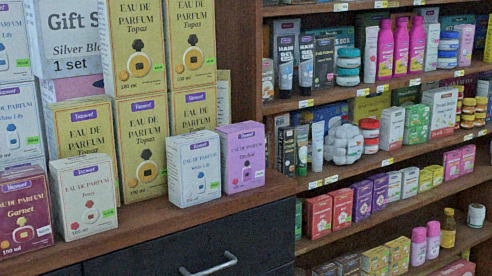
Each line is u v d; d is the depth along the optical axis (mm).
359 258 1585
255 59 1168
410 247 1773
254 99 1200
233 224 1023
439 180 1792
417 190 1736
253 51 1168
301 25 1491
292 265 1149
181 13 953
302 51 1283
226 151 1001
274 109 1232
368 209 1564
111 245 881
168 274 964
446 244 1867
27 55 823
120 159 959
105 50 915
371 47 1424
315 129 1400
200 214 971
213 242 1006
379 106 1708
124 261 904
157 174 1009
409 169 1687
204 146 965
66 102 909
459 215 2133
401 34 1491
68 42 991
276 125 1376
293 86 1419
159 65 954
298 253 1404
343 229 1502
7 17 793
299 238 1446
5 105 822
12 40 805
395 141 1592
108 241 876
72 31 990
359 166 1467
